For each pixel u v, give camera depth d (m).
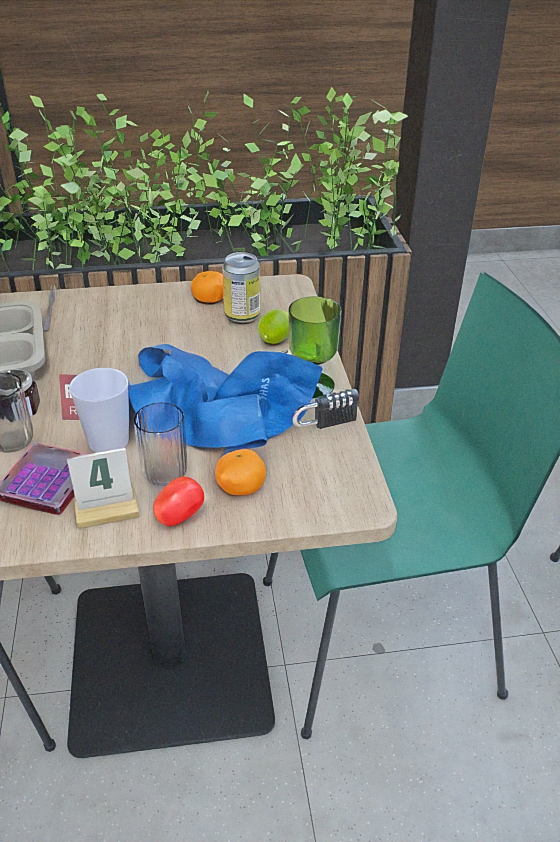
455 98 1.757
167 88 2.660
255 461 1.011
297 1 2.545
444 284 2.067
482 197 3.090
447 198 1.911
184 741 1.508
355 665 1.665
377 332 1.759
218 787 1.452
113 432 1.063
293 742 1.524
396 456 1.530
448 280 2.061
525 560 1.902
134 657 1.659
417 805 1.426
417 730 1.545
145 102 2.679
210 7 2.520
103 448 1.080
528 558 1.908
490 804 1.427
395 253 1.651
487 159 2.991
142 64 2.600
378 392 1.872
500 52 1.706
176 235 1.654
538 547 1.937
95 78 2.606
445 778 1.467
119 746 1.498
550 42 2.743
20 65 2.546
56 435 1.123
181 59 2.608
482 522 1.370
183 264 1.597
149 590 1.477
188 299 1.440
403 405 2.301
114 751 1.491
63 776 1.466
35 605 1.786
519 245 3.244
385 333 1.764
